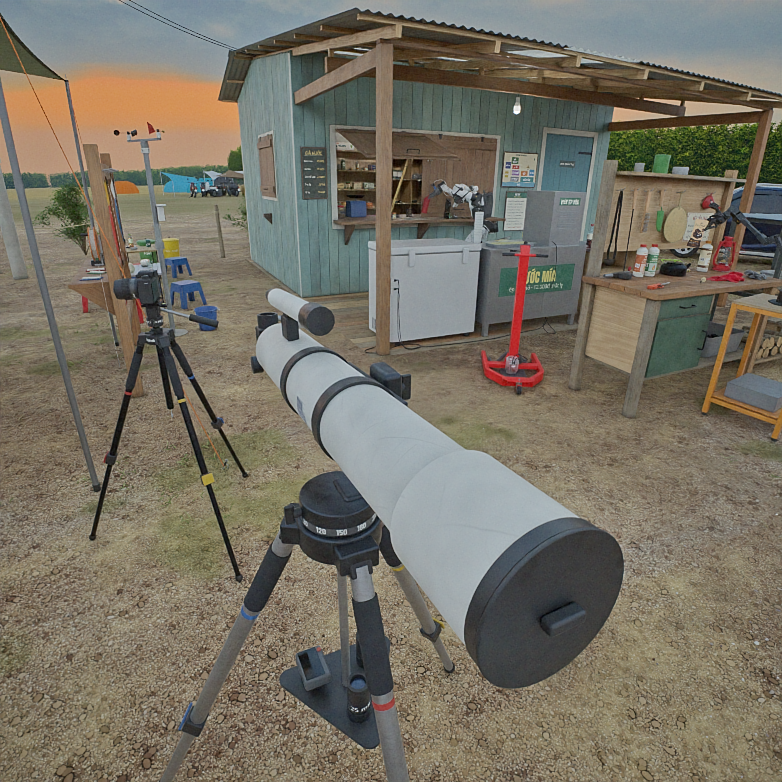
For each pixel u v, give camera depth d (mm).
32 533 2061
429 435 459
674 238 3462
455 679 1493
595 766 1253
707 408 3216
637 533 2133
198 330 4864
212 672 951
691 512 2270
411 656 1568
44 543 2007
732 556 1993
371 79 5582
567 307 5125
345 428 529
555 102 6726
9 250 7134
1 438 2812
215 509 1807
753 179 5559
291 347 789
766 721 1348
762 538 2095
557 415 3212
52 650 1541
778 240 2821
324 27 3615
